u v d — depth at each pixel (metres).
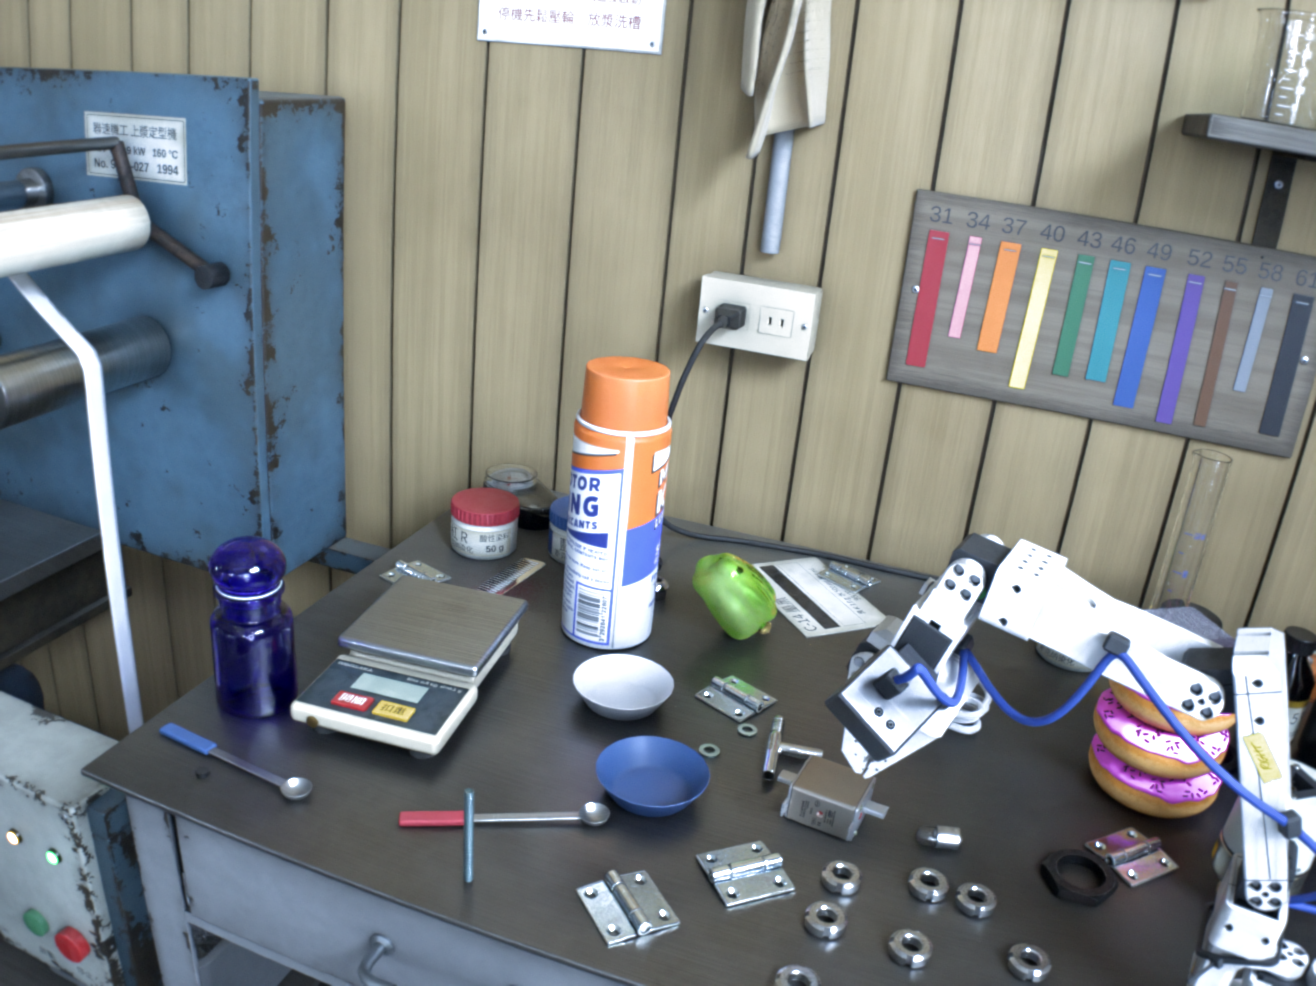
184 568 1.523
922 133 1.007
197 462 1.167
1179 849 0.720
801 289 1.065
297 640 0.879
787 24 0.933
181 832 0.694
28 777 0.829
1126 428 1.033
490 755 0.762
